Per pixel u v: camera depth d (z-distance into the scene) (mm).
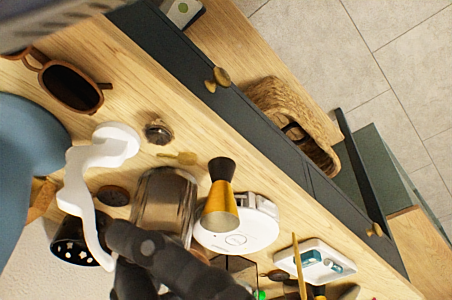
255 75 1000
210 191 354
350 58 1165
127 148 351
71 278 469
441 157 1560
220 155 380
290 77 1006
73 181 293
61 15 77
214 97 412
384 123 1396
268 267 610
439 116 1366
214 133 354
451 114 1358
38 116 318
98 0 78
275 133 533
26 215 295
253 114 494
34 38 97
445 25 1070
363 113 1354
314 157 1138
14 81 302
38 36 96
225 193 344
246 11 1039
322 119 1134
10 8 66
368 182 1023
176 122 342
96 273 505
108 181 416
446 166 1610
